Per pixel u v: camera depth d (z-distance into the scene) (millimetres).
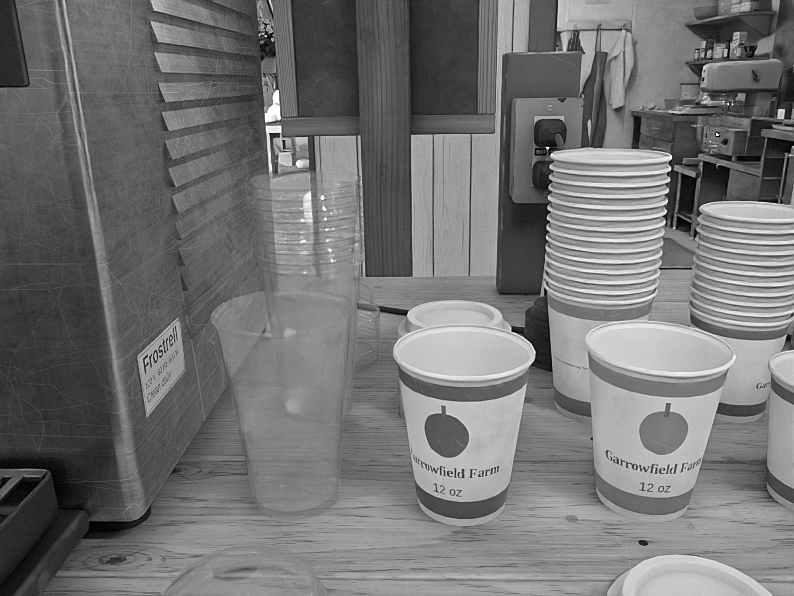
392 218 1400
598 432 434
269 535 423
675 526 424
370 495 462
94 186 344
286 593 374
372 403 594
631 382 395
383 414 574
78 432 380
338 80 1418
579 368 537
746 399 541
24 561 351
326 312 830
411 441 428
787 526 423
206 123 510
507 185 841
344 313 826
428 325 529
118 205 370
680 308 823
